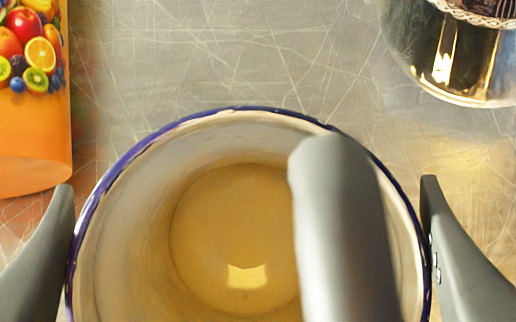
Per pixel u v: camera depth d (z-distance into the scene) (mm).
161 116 511
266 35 517
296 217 99
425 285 306
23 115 454
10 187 491
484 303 267
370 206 96
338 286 93
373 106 506
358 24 515
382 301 93
